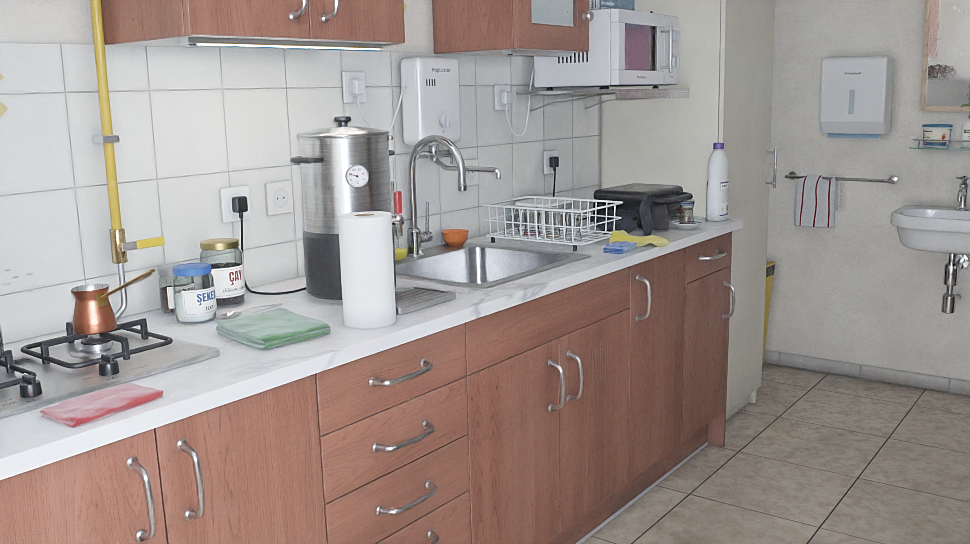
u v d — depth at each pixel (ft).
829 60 12.915
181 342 5.630
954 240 11.536
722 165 10.471
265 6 5.992
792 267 14.233
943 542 8.726
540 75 10.115
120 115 6.323
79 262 6.191
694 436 11.067
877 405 12.638
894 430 11.703
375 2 6.811
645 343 9.210
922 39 12.474
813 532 9.047
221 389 4.836
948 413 12.225
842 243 13.680
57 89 5.931
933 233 11.675
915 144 12.783
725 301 10.854
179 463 4.817
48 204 5.967
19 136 5.759
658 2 10.972
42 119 5.871
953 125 12.426
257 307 6.562
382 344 5.832
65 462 4.283
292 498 5.509
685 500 9.876
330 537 5.811
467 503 6.996
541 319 7.575
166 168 6.670
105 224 6.320
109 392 4.679
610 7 10.060
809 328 14.232
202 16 5.609
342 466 5.835
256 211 7.391
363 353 5.698
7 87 5.661
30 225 5.882
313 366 5.364
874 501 9.680
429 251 8.932
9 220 5.765
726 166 10.536
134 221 6.503
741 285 11.770
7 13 5.631
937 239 11.665
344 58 7.994
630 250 8.761
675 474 10.562
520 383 7.420
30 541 4.174
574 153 11.270
